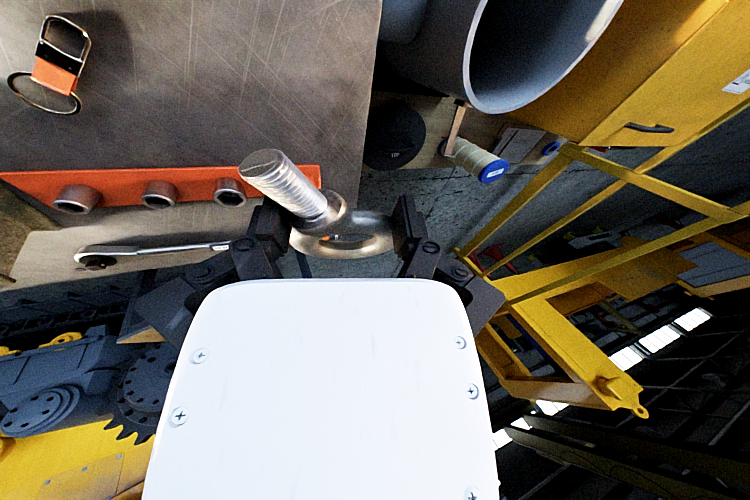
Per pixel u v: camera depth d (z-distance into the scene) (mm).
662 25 345
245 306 72
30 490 1185
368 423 57
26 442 1304
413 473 53
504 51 370
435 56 293
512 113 583
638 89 383
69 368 1181
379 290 82
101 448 1326
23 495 1171
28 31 133
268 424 55
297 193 90
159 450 52
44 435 1333
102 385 1224
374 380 63
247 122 212
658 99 423
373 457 53
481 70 399
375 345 69
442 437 59
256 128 219
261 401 57
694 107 485
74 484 1217
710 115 536
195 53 162
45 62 141
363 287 82
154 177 226
